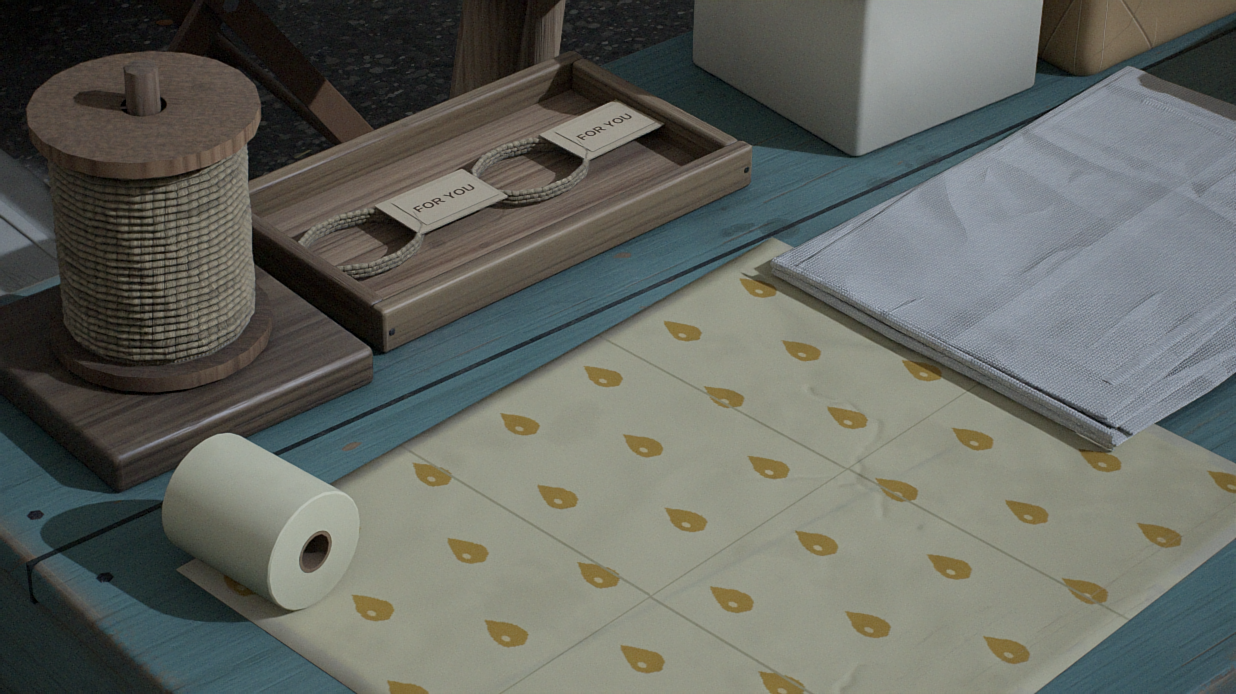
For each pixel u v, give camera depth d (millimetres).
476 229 1125
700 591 947
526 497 989
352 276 1087
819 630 931
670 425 1026
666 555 963
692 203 1145
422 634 926
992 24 1205
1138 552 969
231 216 995
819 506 987
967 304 1081
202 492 928
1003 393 1042
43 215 1451
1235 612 943
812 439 1021
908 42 1176
